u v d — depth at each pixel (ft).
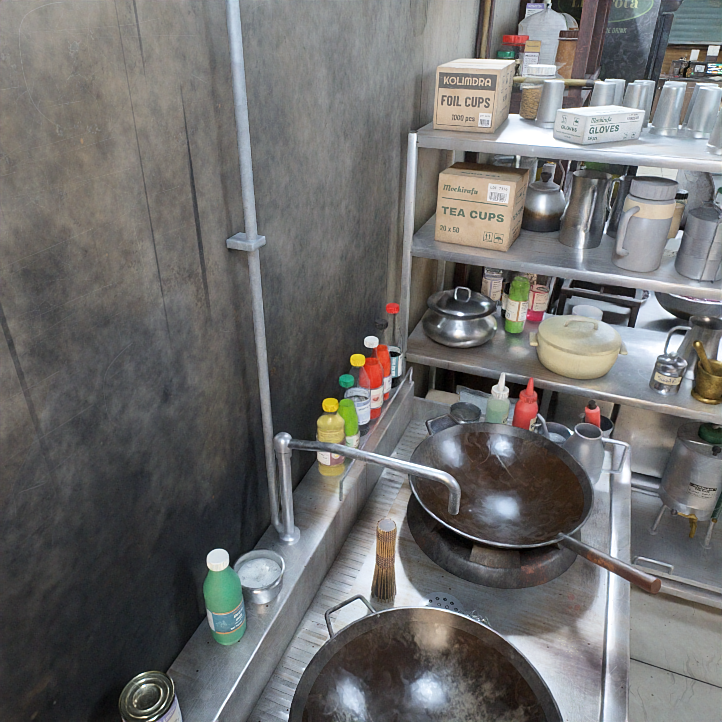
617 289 8.037
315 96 3.686
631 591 7.210
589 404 4.990
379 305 5.729
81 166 2.132
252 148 3.141
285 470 3.775
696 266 5.084
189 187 2.718
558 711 2.947
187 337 2.927
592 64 9.474
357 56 4.150
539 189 6.079
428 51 5.621
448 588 4.065
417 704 3.287
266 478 4.098
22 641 2.307
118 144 2.273
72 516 2.428
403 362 6.471
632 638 6.673
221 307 3.159
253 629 3.509
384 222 5.389
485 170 5.721
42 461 2.227
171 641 3.343
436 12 5.618
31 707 2.421
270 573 3.720
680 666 6.395
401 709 3.266
